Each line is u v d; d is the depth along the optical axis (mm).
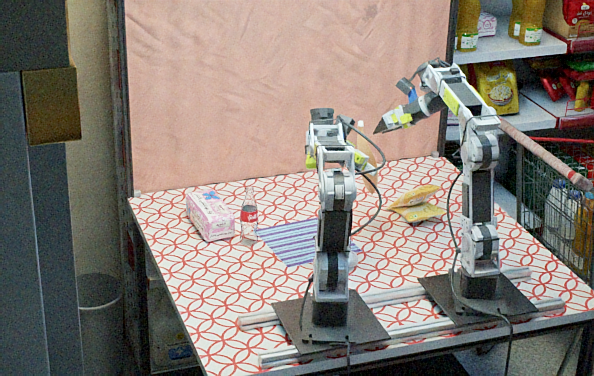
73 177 3695
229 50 3103
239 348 2503
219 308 2656
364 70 3283
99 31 3492
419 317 2635
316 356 2468
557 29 3672
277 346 2513
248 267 2838
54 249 1119
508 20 3836
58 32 848
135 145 3147
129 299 3921
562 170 3233
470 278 2603
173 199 3188
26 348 970
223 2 3034
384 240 2984
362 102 3333
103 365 3727
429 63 2778
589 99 3831
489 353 4003
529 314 2634
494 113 2545
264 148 3292
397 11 3231
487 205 2594
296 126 3292
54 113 878
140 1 2953
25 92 862
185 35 3039
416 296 2701
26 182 897
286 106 3254
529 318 2640
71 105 879
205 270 2820
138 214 3098
